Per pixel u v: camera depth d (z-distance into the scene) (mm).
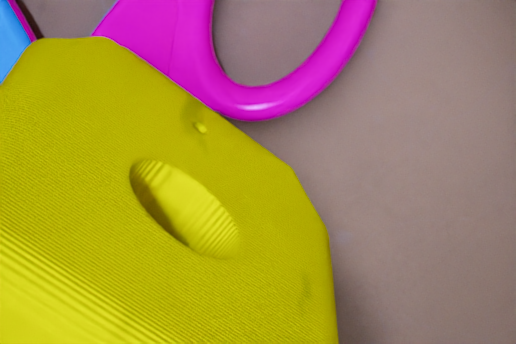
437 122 175
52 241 63
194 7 157
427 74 172
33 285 60
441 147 177
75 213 67
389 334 195
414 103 174
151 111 87
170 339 63
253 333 70
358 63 171
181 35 159
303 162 179
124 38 164
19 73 79
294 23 168
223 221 82
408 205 183
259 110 164
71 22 169
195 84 163
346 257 188
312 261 85
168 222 84
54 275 61
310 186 182
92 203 69
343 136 177
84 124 77
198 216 83
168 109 89
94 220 68
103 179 73
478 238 185
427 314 193
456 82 172
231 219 81
